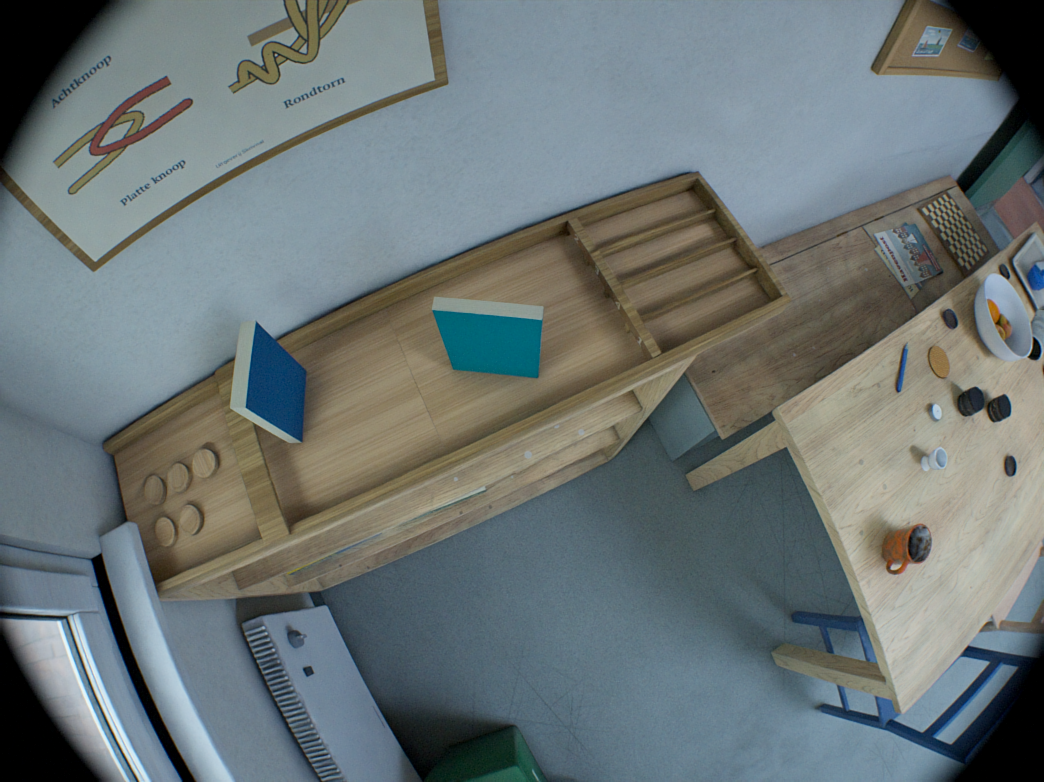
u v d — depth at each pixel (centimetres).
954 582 83.8
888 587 84.7
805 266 140.6
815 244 143.4
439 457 75.4
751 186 103.8
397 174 59.9
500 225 80.6
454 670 148.7
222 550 70.4
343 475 74.4
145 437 75.5
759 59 63.0
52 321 44.1
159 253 48.8
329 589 155.6
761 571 157.6
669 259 85.3
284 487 73.7
